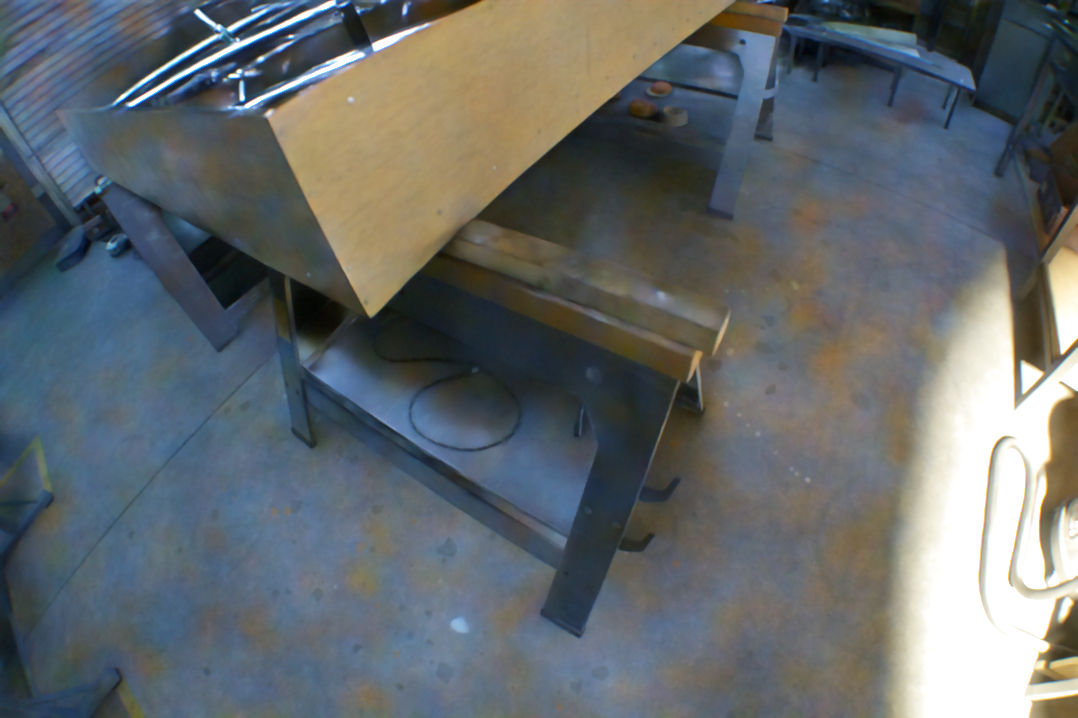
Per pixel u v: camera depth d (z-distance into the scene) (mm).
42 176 2377
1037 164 1384
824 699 769
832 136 2017
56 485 1337
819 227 1617
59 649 950
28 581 1093
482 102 587
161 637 994
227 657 964
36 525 1234
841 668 800
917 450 1059
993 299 1306
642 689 860
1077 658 534
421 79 487
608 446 694
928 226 1566
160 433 1426
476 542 1107
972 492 953
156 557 1144
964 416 1083
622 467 695
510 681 904
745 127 1530
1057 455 932
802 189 1767
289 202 465
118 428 1467
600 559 802
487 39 540
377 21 1190
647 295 546
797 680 808
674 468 1154
